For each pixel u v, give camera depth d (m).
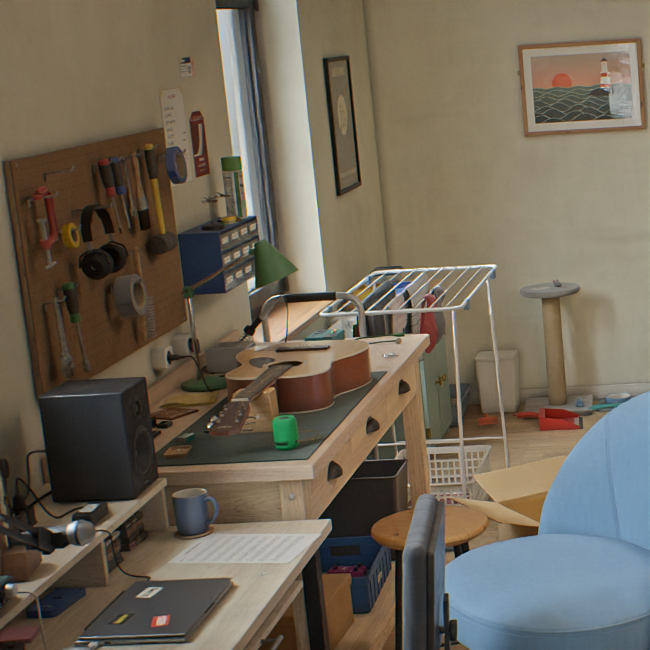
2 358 3.861
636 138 8.052
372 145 8.012
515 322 8.279
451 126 8.079
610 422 4.260
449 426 7.919
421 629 3.275
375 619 4.947
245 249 5.374
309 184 6.860
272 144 6.831
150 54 4.963
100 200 4.449
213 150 5.526
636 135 8.049
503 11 7.948
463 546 4.376
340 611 4.803
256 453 4.139
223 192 5.613
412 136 8.099
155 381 4.868
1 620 3.078
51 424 3.782
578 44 7.949
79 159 4.318
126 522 3.844
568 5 7.928
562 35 7.960
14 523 2.974
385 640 4.960
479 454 7.411
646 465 4.137
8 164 3.919
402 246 8.220
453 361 8.337
